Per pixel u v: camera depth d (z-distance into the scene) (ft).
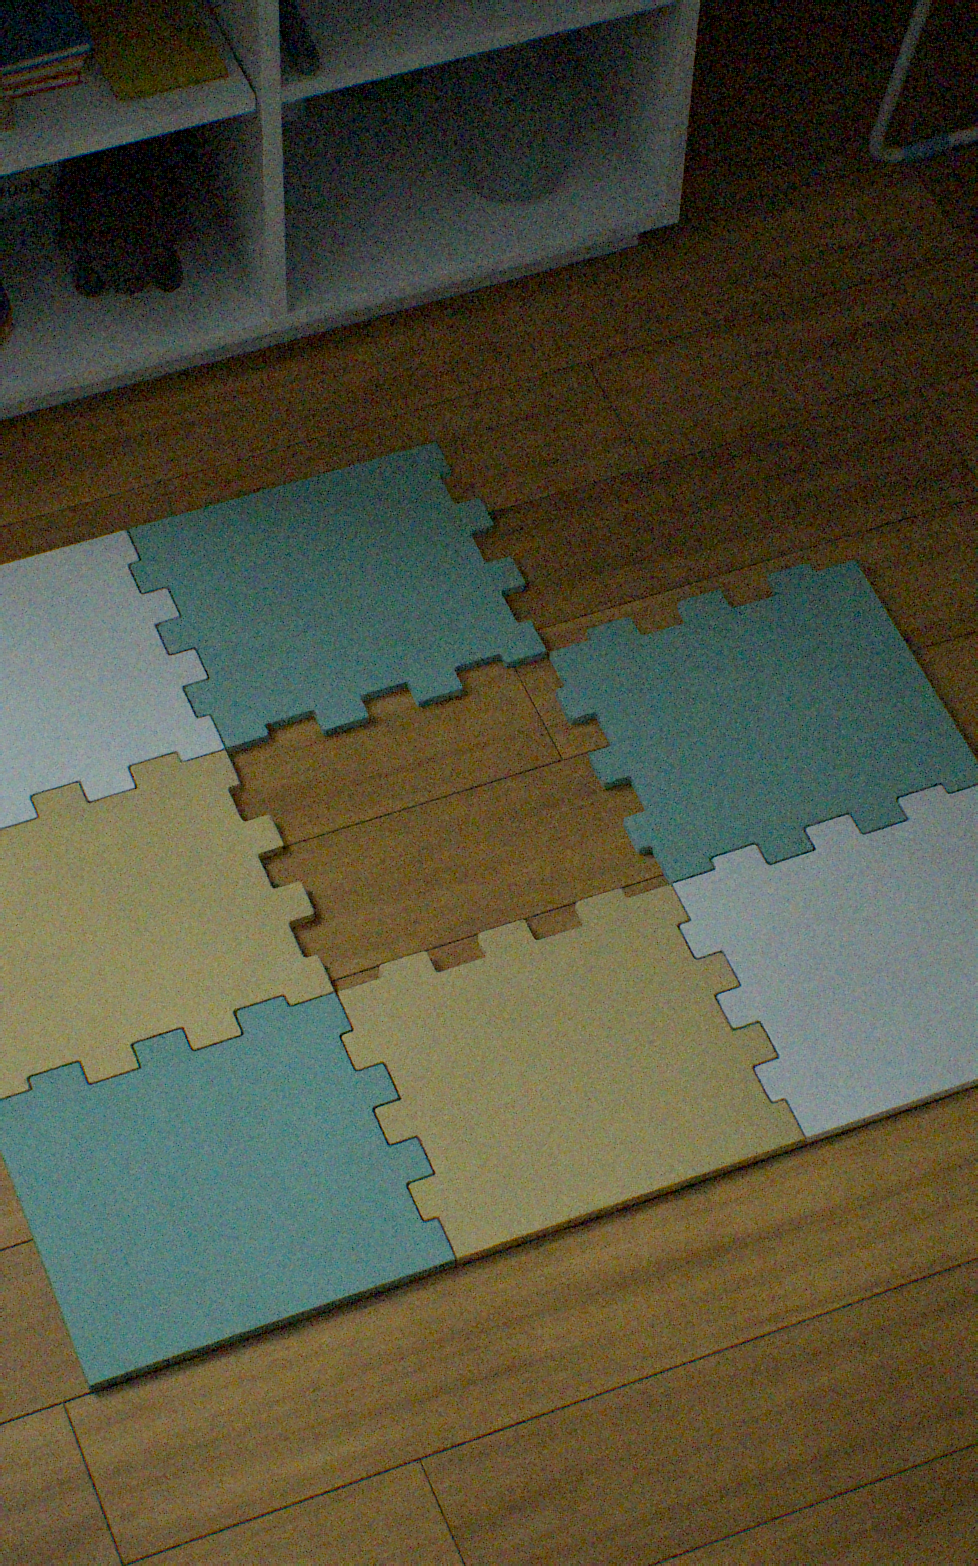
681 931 9.415
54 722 9.772
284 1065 9.125
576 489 10.376
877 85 11.447
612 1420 8.583
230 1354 8.663
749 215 11.076
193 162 10.729
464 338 10.729
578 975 9.314
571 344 10.725
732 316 10.812
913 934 9.419
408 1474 8.484
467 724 9.846
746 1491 8.480
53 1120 9.010
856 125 11.333
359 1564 8.343
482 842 9.605
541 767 9.765
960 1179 9.011
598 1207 8.898
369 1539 8.381
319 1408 8.582
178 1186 8.904
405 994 9.265
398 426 10.507
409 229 10.640
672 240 11.001
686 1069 9.148
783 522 10.319
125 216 9.973
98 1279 8.741
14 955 9.308
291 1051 9.151
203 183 10.684
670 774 9.718
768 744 9.788
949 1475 8.518
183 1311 8.694
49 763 9.688
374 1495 8.449
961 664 10.018
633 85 10.622
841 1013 9.264
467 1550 8.371
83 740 9.738
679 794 9.678
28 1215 8.843
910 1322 8.762
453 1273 8.813
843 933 9.416
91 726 9.767
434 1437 8.544
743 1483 8.492
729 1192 8.971
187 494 10.327
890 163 11.232
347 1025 9.203
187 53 9.742
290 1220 8.853
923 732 9.827
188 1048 9.149
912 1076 9.153
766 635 10.021
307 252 10.571
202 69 9.716
